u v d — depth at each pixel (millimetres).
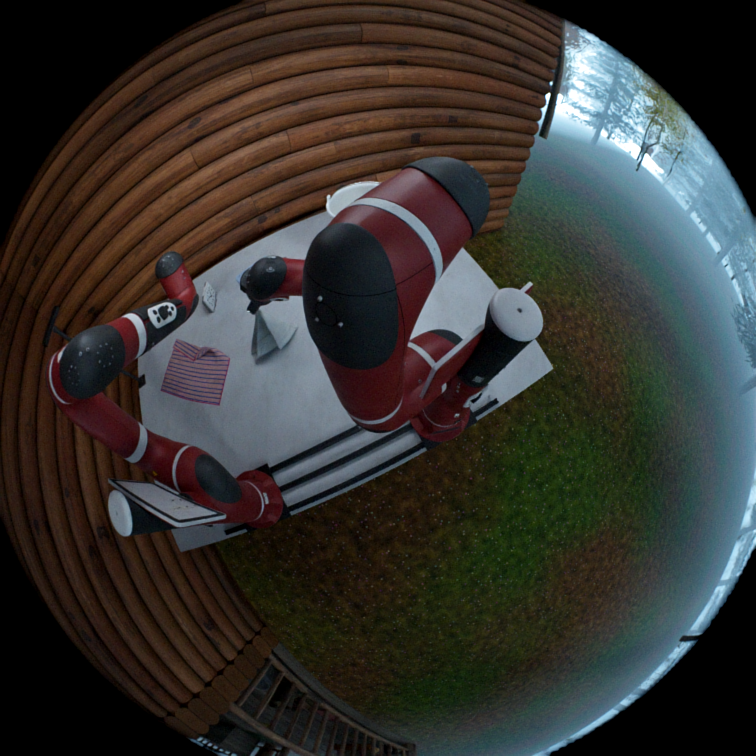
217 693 333
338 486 832
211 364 986
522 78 582
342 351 224
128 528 222
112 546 550
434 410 725
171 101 251
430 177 180
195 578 1006
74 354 171
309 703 881
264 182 952
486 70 564
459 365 425
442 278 1097
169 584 767
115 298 867
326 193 1223
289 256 1154
